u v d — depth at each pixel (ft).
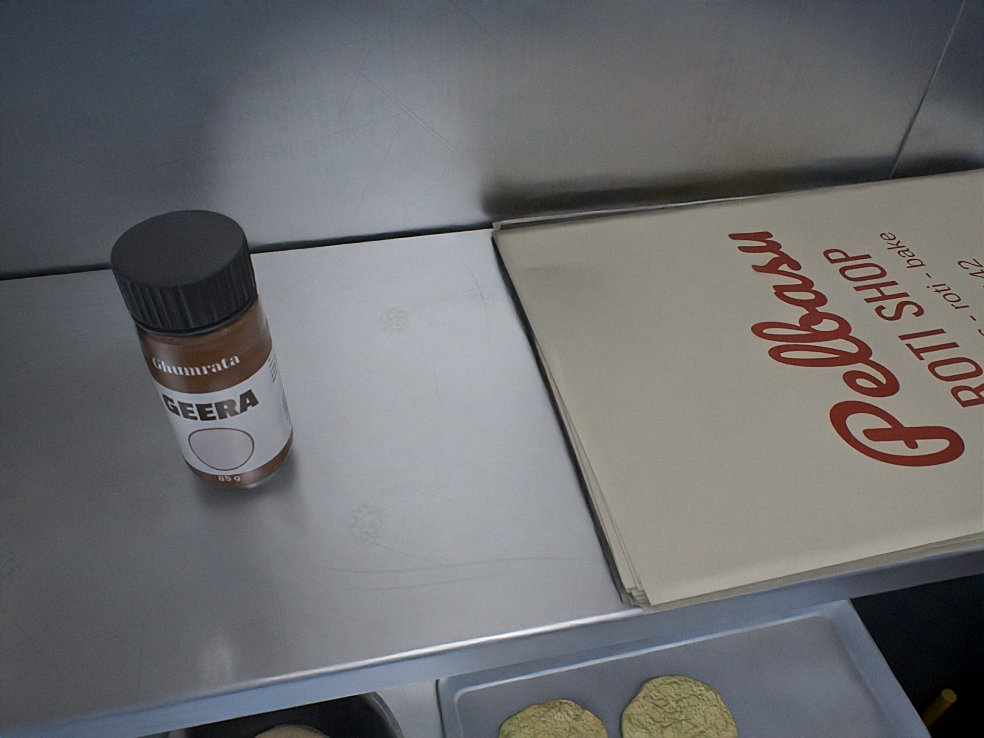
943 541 1.057
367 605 1.001
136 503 1.108
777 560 1.022
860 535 1.051
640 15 1.382
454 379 1.293
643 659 2.744
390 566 1.042
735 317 1.368
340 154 1.447
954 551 1.072
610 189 1.622
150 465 1.157
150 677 0.931
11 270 1.473
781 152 1.645
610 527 1.057
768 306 1.391
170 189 1.427
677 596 0.983
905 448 1.160
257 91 1.337
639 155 1.580
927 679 4.206
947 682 4.311
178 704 0.918
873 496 1.097
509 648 0.991
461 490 1.132
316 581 1.024
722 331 1.341
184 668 0.939
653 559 1.020
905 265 1.483
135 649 0.955
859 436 1.176
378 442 1.194
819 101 1.578
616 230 1.553
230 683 0.927
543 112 1.472
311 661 0.947
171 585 1.018
